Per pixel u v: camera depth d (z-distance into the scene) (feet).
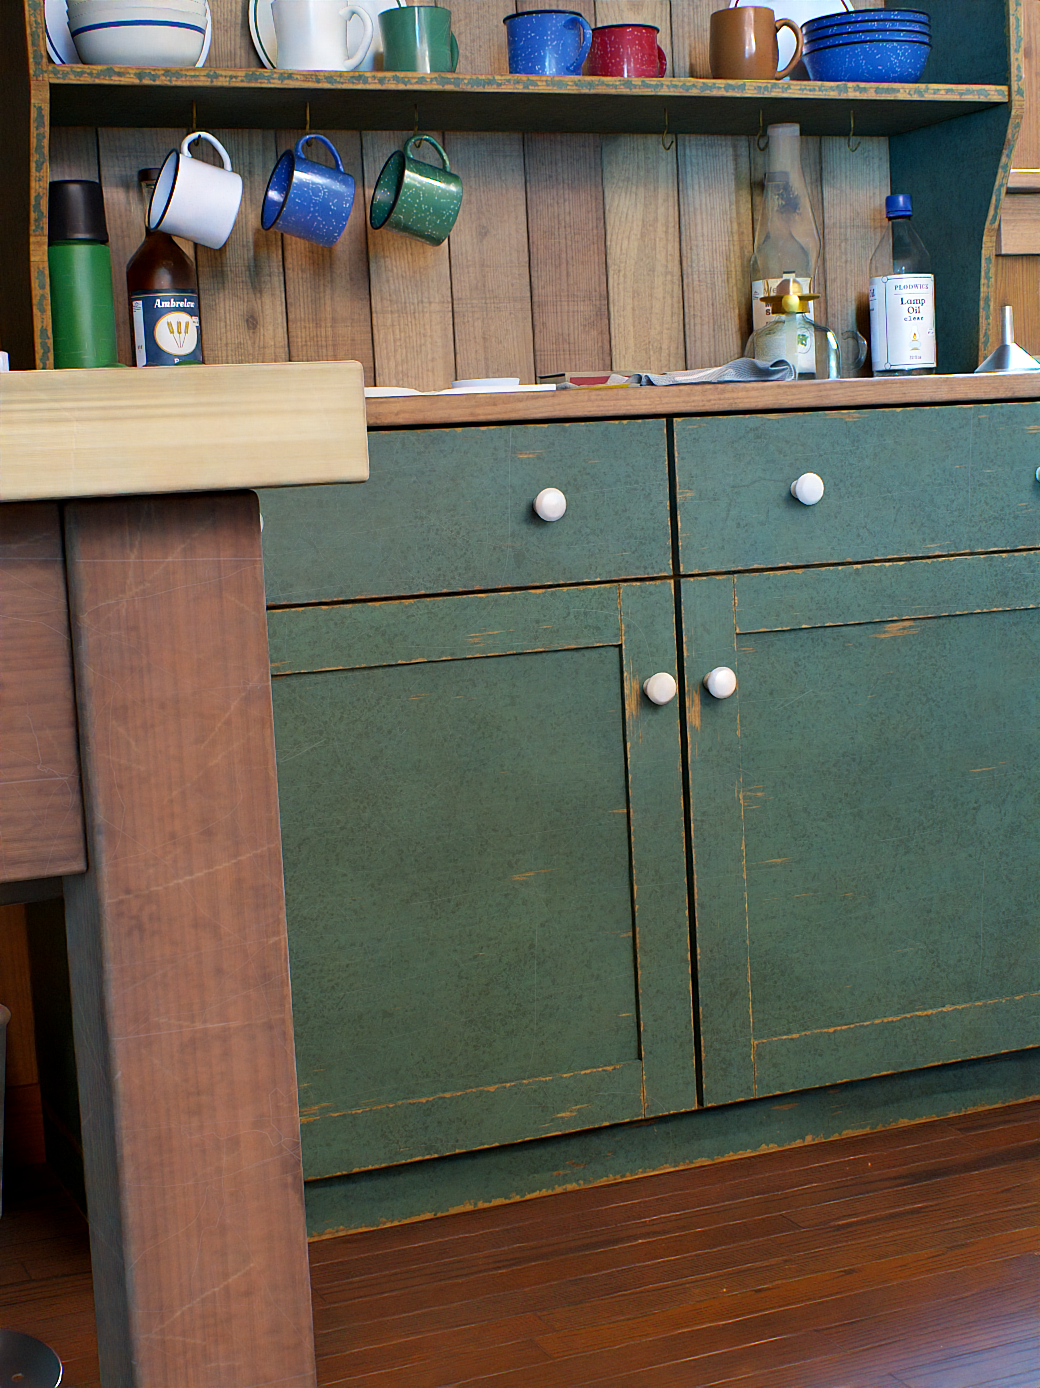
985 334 9.151
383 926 7.337
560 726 7.538
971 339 9.192
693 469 7.633
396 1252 7.368
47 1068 8.312
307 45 7.808
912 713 8.102
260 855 2.417
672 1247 7.276
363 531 7.172
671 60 9.176
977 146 9.031
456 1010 7.467
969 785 8.228
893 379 7.882
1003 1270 6.923
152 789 2.363
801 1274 6.977
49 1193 8.180
